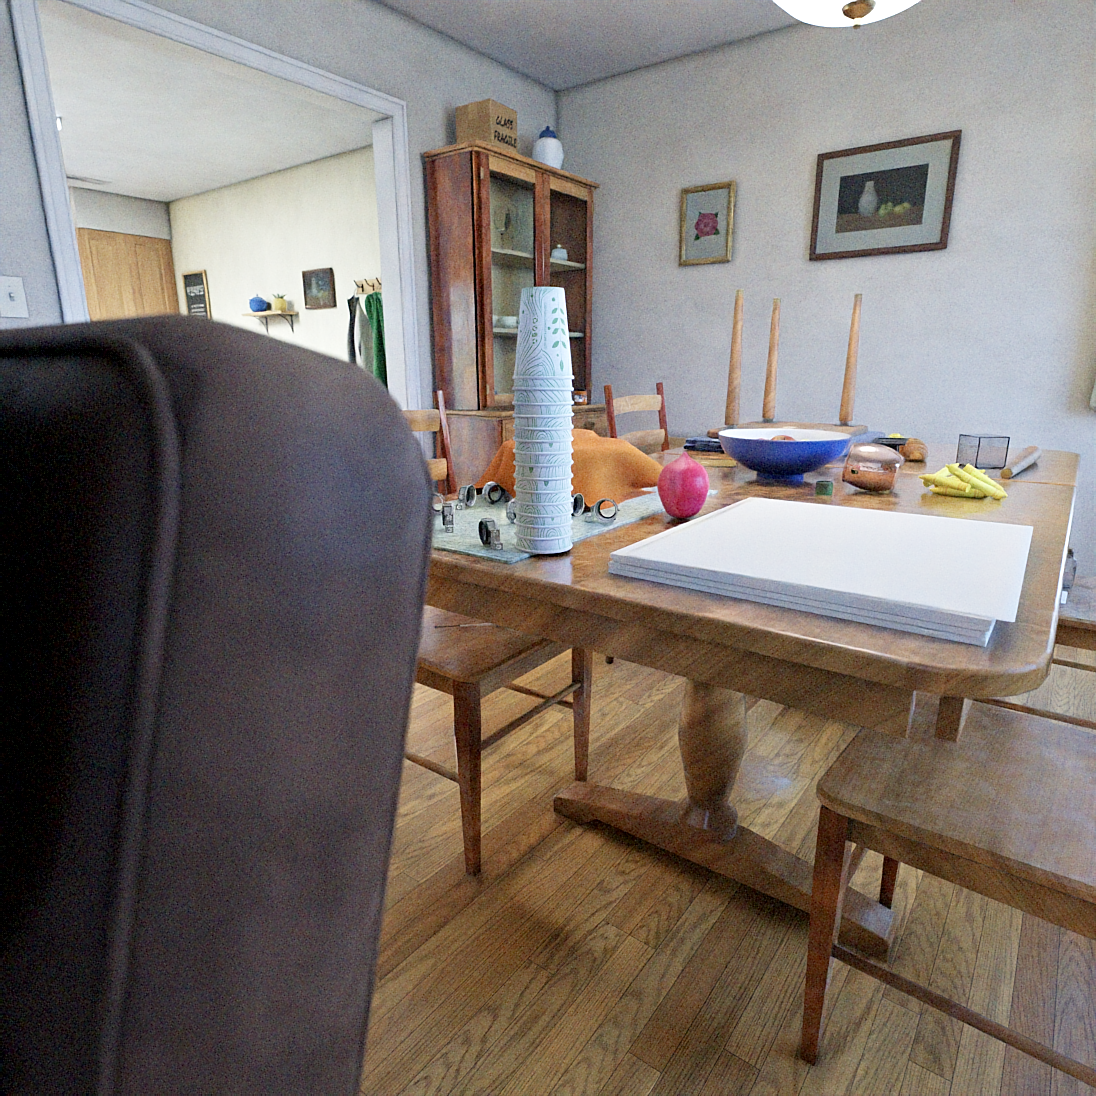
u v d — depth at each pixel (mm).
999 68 2696
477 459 3301
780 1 1470
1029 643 639
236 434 159
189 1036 166
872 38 2919
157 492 152
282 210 5426
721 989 1164
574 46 3279
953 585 724
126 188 5860
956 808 901
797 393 3396
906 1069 1031
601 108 3695
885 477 1369
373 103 2914
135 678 155
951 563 804
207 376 162
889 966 1207
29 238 2071
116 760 159
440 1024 1104
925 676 598
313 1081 196
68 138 4573
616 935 1275
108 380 167
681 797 1681
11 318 2065
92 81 3661
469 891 1383
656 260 3687
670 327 3717
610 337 3944
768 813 1620
